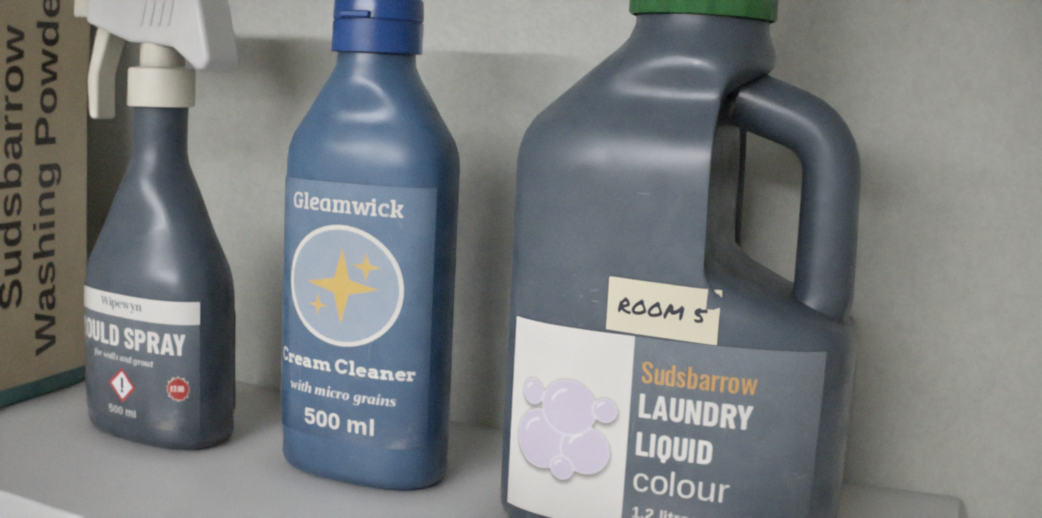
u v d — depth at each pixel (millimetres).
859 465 547
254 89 657
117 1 542
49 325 616
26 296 596
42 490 473
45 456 517
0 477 483
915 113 522
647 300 433
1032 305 509
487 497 509
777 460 427
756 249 557
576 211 442
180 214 538
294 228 512
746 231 558
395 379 500
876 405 542
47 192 605
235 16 657
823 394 426
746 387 425
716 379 428
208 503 478
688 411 432
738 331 424
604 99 442
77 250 635
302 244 509
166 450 542
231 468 525
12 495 465
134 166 542
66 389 631
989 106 509
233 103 663
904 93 523
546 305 452
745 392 425
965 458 527
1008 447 519
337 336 505
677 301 429
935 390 530
